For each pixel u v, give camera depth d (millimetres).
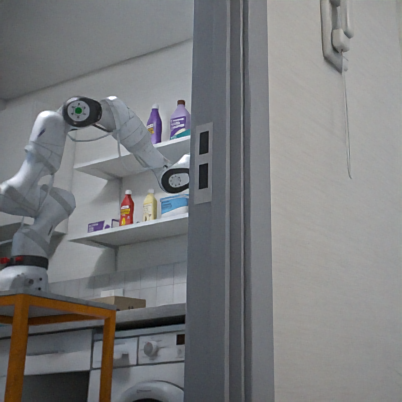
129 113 2319
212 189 1135
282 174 1258
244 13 1246
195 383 1051
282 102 1318
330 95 1533
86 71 3860
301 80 1414
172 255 3193
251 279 1069
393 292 1628
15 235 2172
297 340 1183
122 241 3275
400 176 1846
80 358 2508
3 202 2160
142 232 3128
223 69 1204
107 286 3314
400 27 2106
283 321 1155
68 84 3928
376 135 1745
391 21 2066
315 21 1544
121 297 2939
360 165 1607
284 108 1320
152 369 2342
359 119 1662
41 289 2126
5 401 1790
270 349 1075
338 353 1310
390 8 2085
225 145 1150
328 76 1546
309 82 1447
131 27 3440
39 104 3574
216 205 1121
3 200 2159
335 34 1541
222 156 1146
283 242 1210
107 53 3678
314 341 1236
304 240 1282
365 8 1874
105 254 3395
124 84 3704
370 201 1616
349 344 1360
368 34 1852
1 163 3518
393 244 1693
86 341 2519
